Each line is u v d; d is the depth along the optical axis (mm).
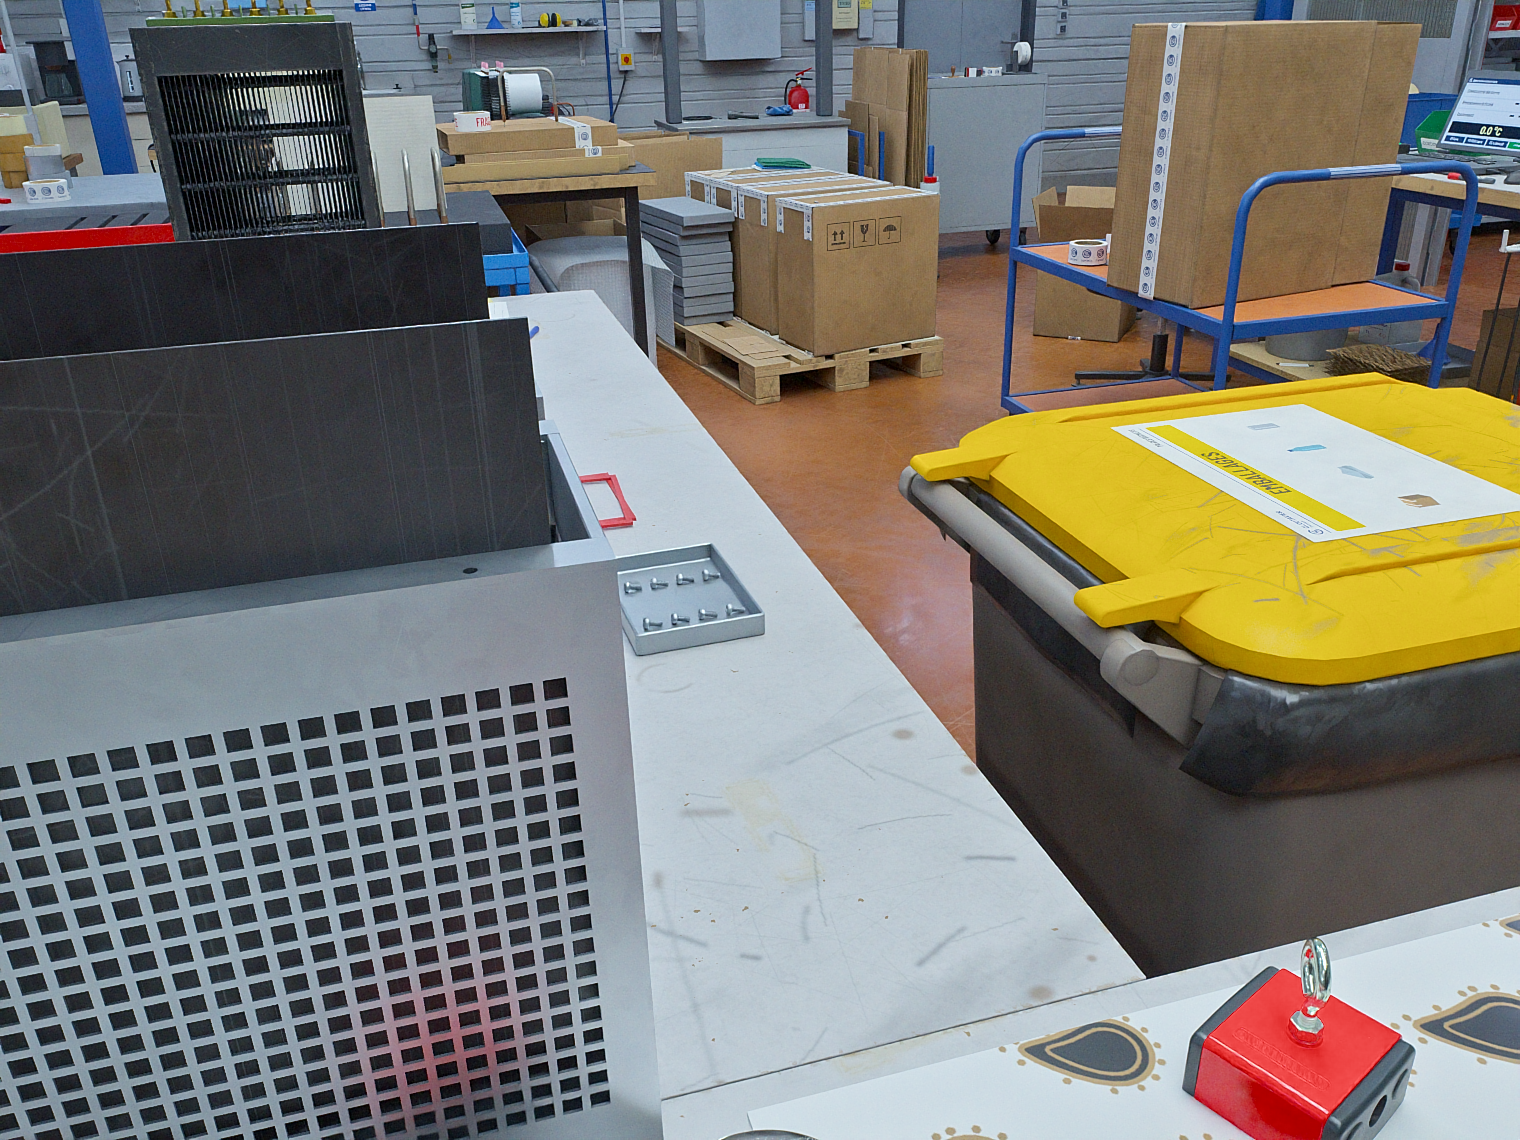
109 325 570
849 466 3862
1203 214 2746
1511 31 6626
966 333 5360
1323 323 2759
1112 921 1014
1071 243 3347
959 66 8648
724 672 966
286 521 416
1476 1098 576
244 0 7022
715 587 1098
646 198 5420
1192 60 2682
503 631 432
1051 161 9023
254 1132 514
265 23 1405
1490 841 903
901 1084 591
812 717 902
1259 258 2871
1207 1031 571
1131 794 942
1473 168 3371
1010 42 8614
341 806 441
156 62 1359
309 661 416
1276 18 6418
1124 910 989
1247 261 2858
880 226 4431
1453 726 794
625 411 1594
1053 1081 591
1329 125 2818
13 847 434
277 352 393
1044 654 984
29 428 382
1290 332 2743
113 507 398
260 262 578
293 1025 472
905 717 899
